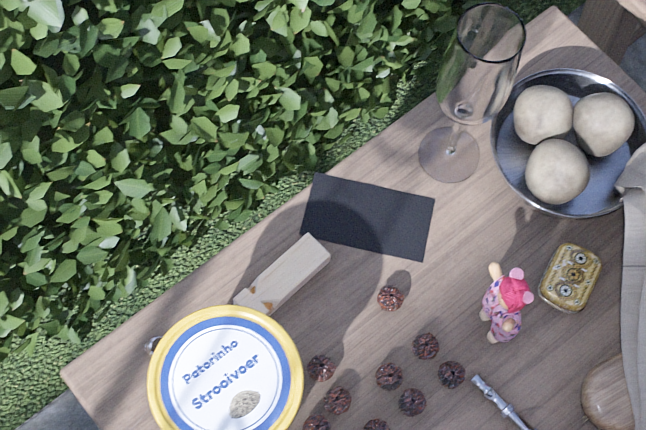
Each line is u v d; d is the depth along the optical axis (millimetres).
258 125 1388
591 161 892
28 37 989
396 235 872
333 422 810
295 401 705
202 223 1643
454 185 893
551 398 822
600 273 854
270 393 708
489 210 884
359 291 853
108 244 1412
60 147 1143
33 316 1455
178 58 1261
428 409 816
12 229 1218
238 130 1417
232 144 1427
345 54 1442
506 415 805
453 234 875
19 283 1482
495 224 879
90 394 813
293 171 1632
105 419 806
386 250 867
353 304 848
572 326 846
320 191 886
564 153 831
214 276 854
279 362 717
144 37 1067
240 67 1290
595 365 834
